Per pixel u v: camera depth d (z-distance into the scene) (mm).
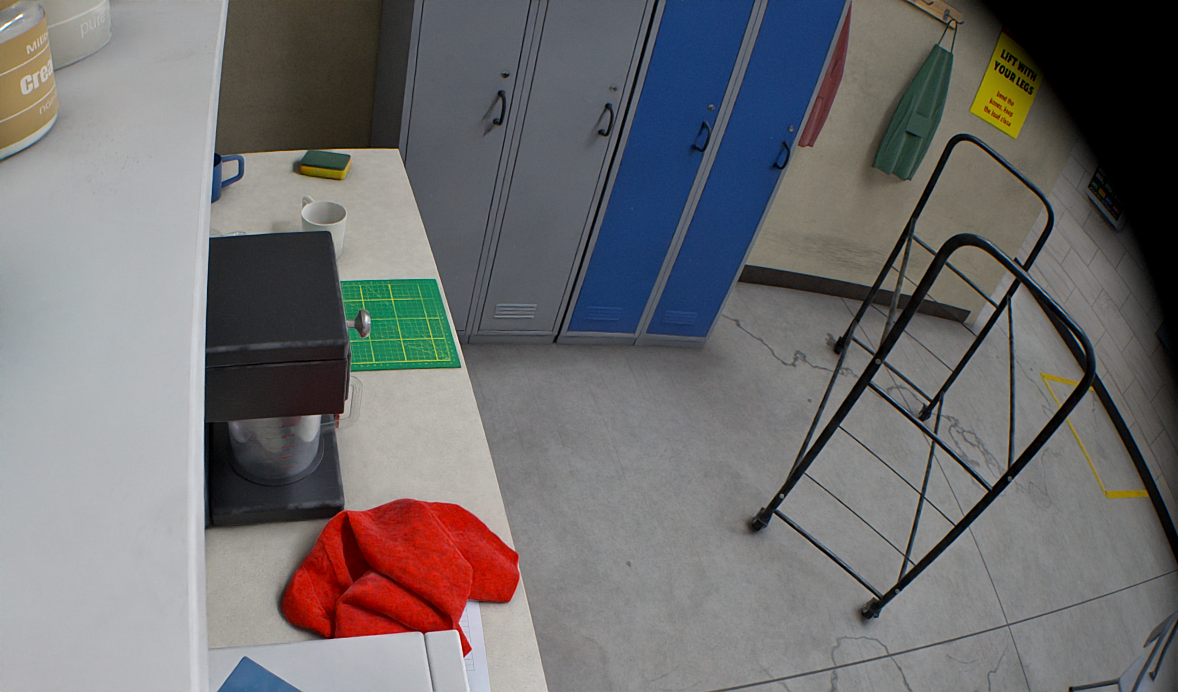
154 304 301
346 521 986
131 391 276
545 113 1716
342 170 1436
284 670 642
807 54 1468
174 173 354
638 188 1945
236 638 946
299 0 1723
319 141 2188
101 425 267
